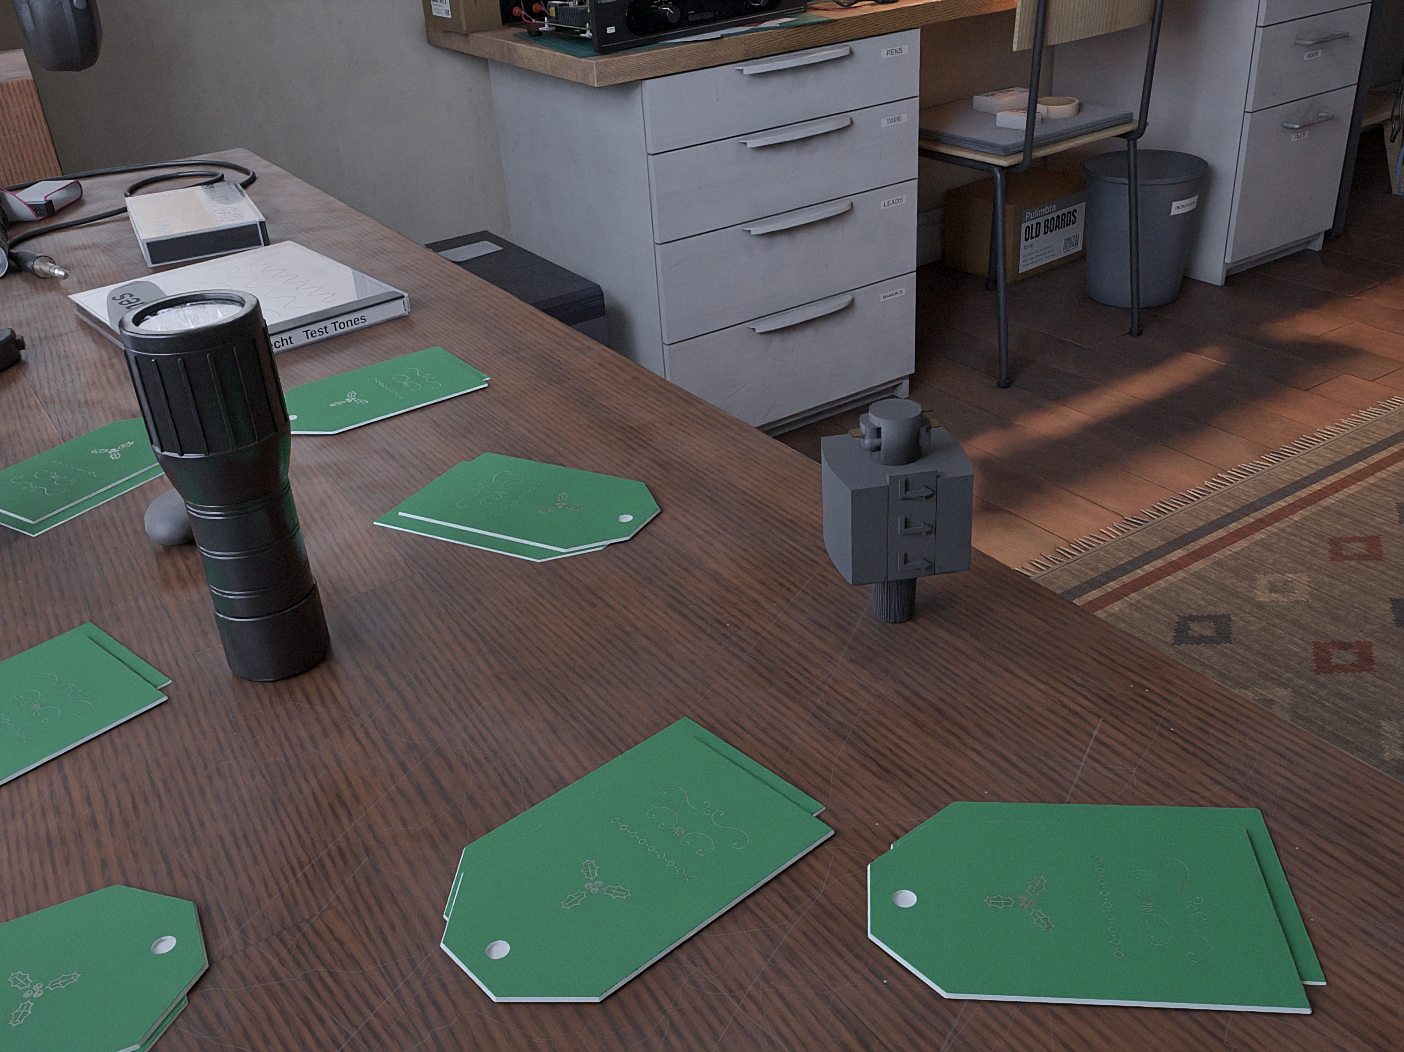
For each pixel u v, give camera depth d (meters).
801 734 0.358
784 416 2.456
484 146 2.597
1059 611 0.402
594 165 2.258
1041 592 0.412
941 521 0.373
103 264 0.785
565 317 2.149
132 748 0.371
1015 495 2.261
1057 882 0.302
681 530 0.460
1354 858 0.306
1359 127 3.189
